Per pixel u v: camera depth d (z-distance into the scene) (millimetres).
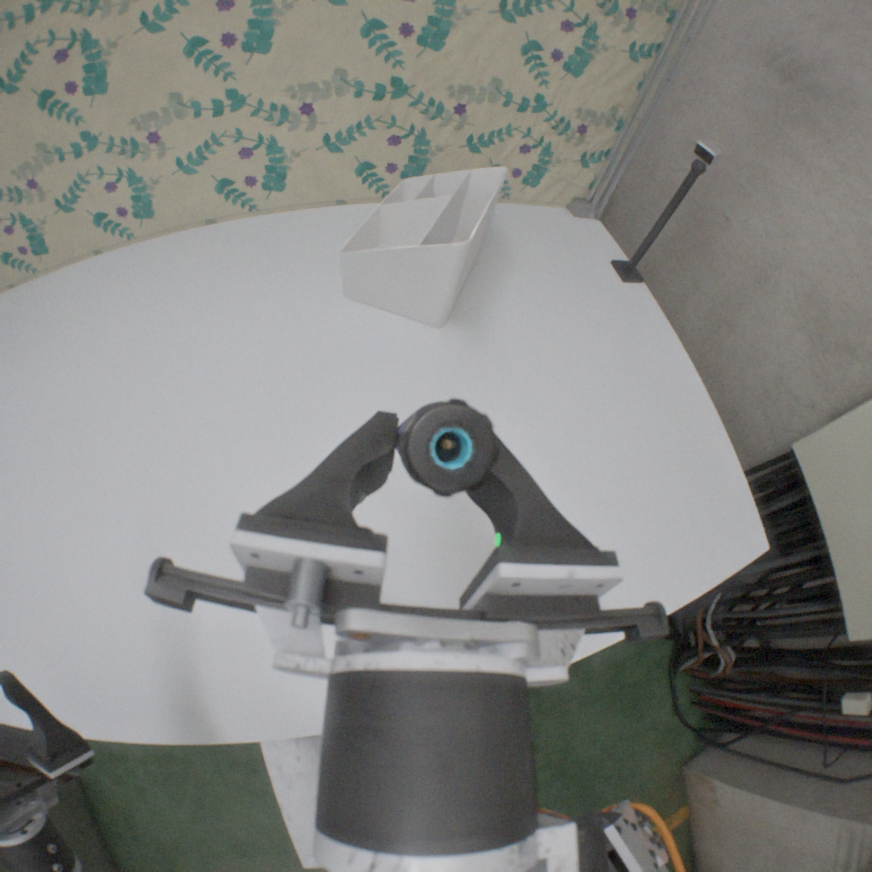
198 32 275
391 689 70
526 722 74
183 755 765
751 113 616
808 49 340
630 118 538
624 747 963
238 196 562
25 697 118
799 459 603
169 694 300
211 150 460
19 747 552
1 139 230
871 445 428
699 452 539
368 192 642
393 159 587
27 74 178
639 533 466
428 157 598
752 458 972
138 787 663
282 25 313
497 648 87
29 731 604
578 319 610
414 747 60
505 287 613
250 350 490
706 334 1073
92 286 498
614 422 533
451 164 622
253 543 89
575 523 459
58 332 451
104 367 442
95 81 260
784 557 684
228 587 96
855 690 449
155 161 432
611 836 106
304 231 606
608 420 533
